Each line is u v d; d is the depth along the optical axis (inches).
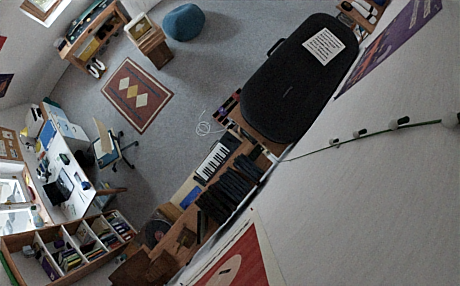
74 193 62.24
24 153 56.94
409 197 4.07
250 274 9.79
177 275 34.18
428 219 2.92
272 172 32.94
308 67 31.76
